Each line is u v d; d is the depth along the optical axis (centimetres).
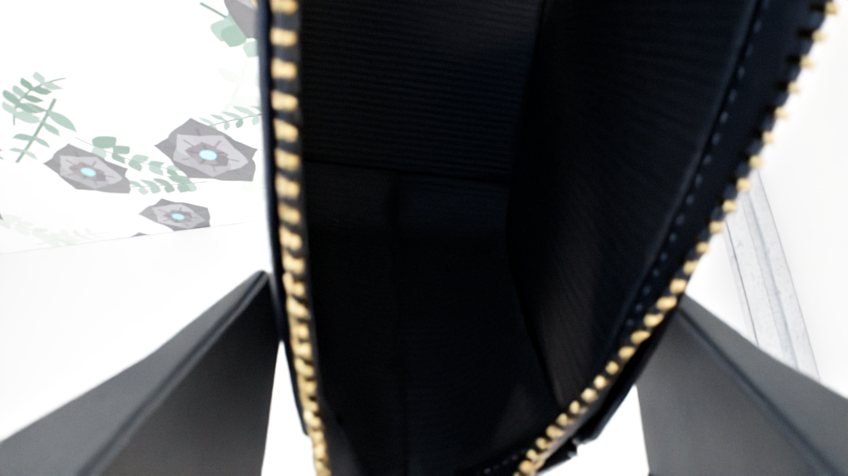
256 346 8.2
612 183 9.3
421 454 11.0
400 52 15.6
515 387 10.5
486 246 16.3
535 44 16.0
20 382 70.2
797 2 5.5
